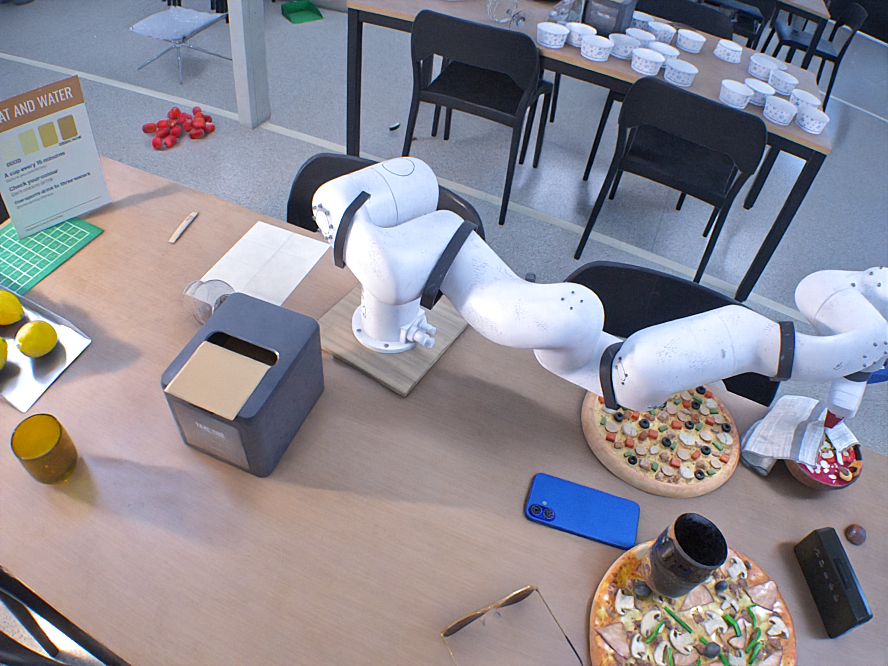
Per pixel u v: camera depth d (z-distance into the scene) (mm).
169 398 761
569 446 926
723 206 2016
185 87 3071
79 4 3959
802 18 3585
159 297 1041
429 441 907
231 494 812
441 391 972
